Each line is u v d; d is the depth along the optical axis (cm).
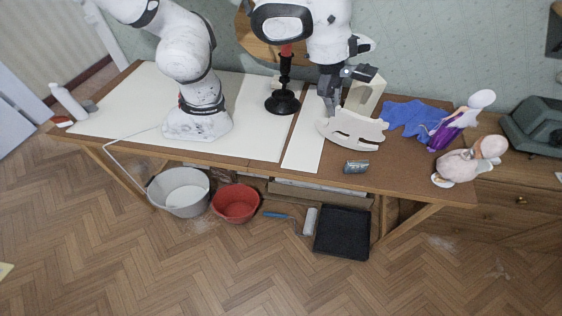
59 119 88.0
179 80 64.7
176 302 124.5
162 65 59.4
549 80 98.2
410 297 130.2
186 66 59.4
